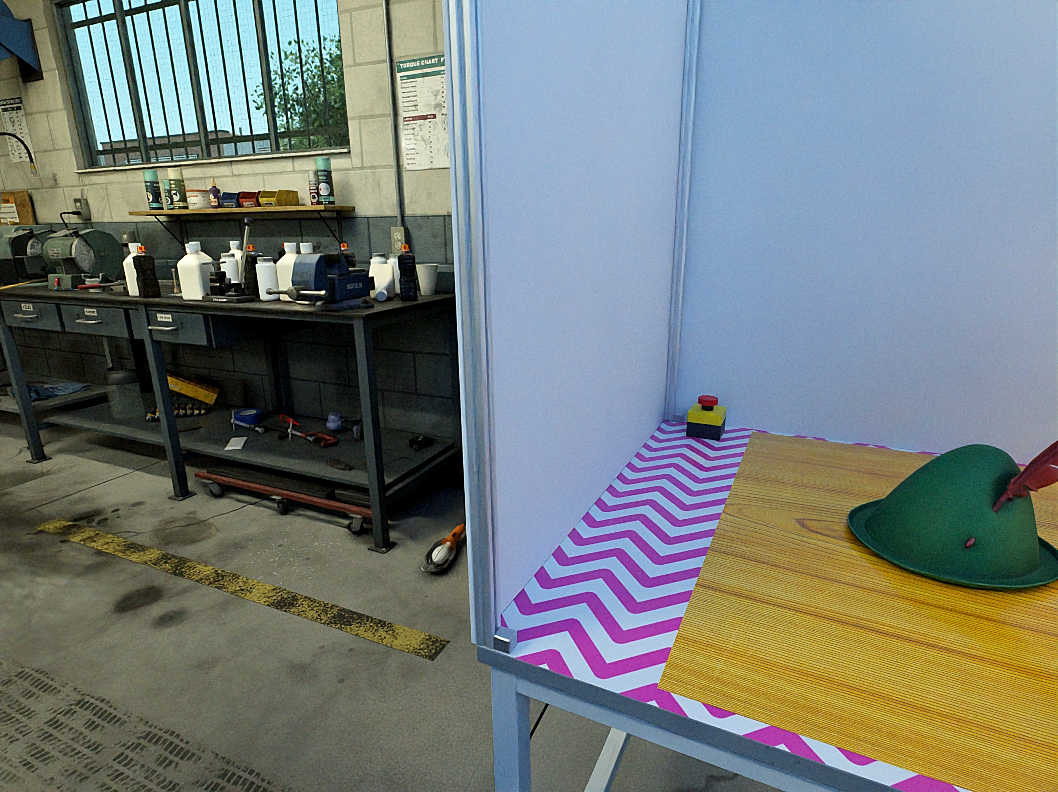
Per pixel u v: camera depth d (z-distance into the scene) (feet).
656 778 4.225
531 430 2.231
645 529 2.775
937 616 2.134
